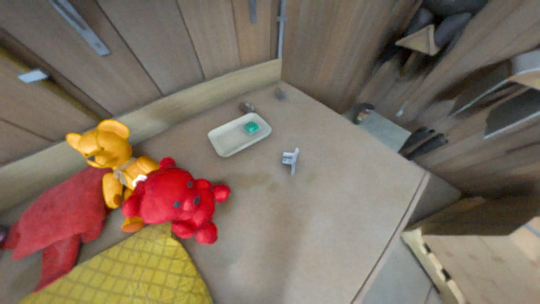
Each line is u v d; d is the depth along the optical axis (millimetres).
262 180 304
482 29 694
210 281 204
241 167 321
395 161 332
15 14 150
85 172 251
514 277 517
